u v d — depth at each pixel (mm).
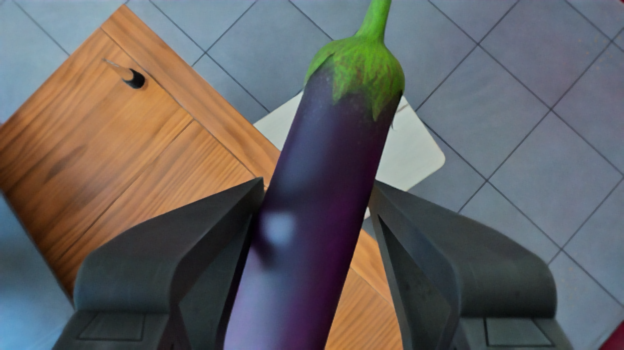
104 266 72
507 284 70
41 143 456
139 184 452
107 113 458
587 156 1213
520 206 1203
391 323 437
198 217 97
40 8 1264
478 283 70
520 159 1214
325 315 130
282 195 120
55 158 455
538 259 73
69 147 456
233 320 132
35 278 398
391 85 110
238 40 1250
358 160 114
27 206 451
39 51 1253
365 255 443
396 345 436
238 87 1239
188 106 458
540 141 1218
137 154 454
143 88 455
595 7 1250
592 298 1180
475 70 1237
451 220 96
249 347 127
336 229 119
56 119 458
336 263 124
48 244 447
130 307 71
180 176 452
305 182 115
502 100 1229
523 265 72
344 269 129
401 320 107
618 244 1191
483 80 1234
